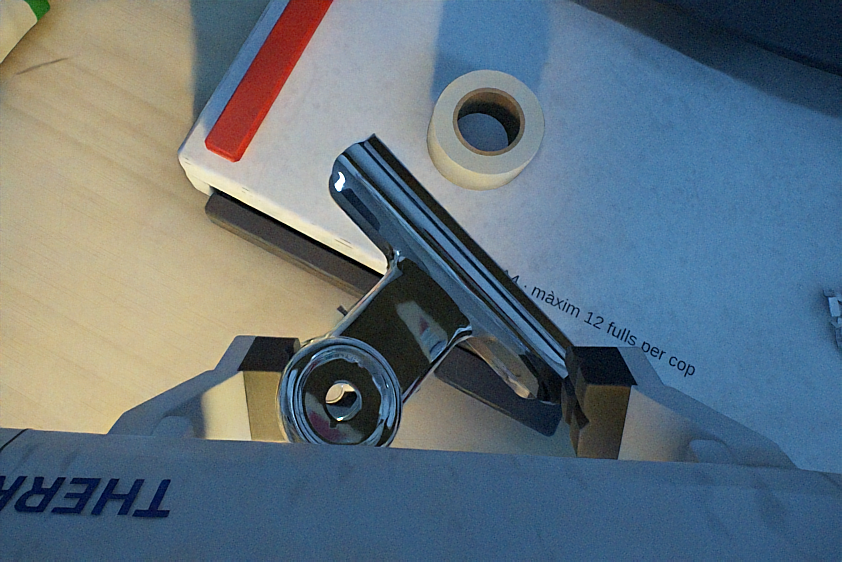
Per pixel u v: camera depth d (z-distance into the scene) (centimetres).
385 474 7.9
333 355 11.9
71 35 32.3
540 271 25.5
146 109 31.5
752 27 21.9
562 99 27.2
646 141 26.9
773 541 6.7
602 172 26.5
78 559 6.9
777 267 25.8
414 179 14.1
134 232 30.1
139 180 30.7
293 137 26.5
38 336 29.0
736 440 9.4
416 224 13.4
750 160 26.8
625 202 26.3
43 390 28.5
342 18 27.8
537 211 26.1
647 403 10.8
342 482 7.8
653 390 10.9
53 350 28.8
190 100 31.6
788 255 25.9
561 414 26.5
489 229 25.9
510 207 26.1
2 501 7.7
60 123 31.2
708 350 25.0
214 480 7.9
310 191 26.1
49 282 29.5
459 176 25.2
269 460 8.3
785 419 24.5
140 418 10.5
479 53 27.6
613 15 28.1
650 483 7.6
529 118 24.9
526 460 8.2
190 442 8.8
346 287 27.7
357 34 27.6
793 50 21.9
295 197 26.0
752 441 9.3
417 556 6.7
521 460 8.2
